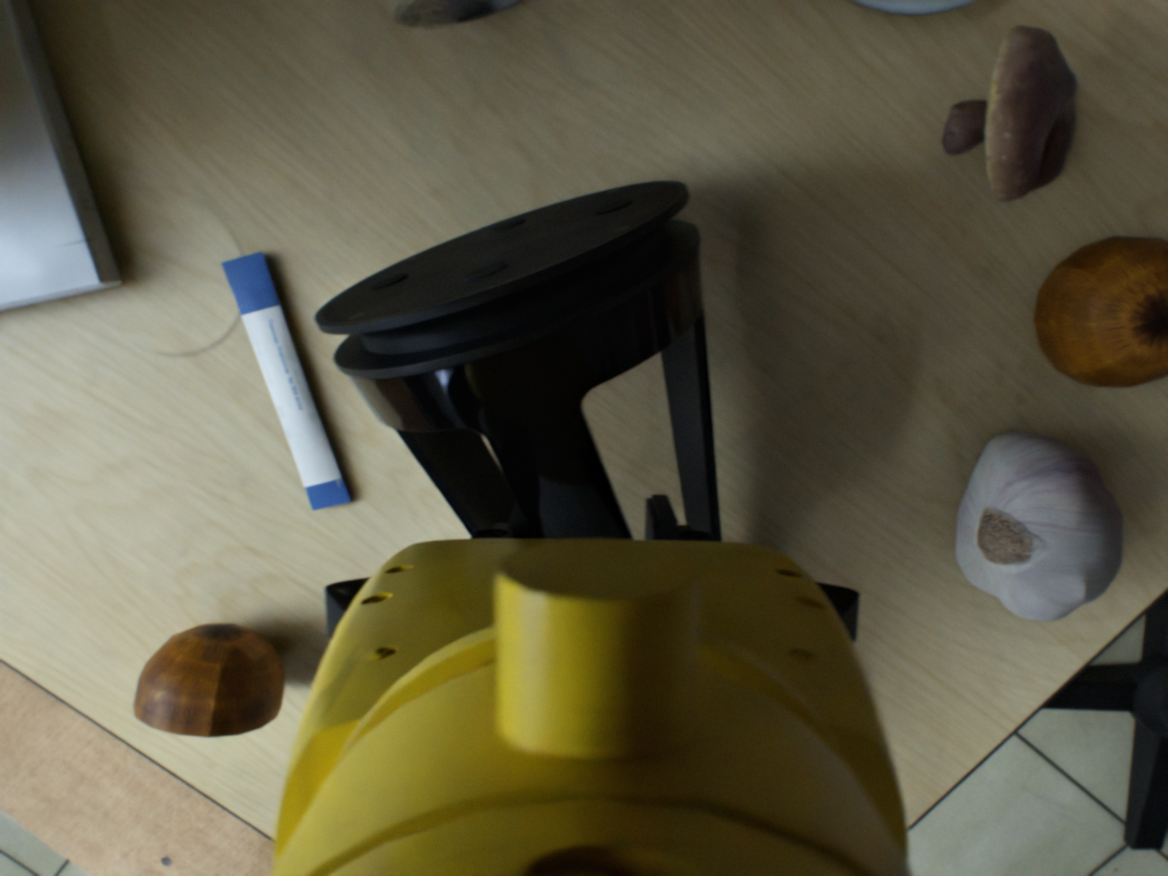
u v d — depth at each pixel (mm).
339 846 68
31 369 335
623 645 67
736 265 311
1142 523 328
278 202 313
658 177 304
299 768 109
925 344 315
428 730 81
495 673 89
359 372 225
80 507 349
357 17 296
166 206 316
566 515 237
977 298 310
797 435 326
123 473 344
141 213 317
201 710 310
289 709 368
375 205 312
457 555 179
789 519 335
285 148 308
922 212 303
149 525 349
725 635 131
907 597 341
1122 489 325
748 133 299
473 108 302
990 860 1223
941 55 290
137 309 326
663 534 238
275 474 341
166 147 310
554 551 80
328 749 109
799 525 335
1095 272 285
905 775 362
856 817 76
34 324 330
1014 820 1204
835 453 327
